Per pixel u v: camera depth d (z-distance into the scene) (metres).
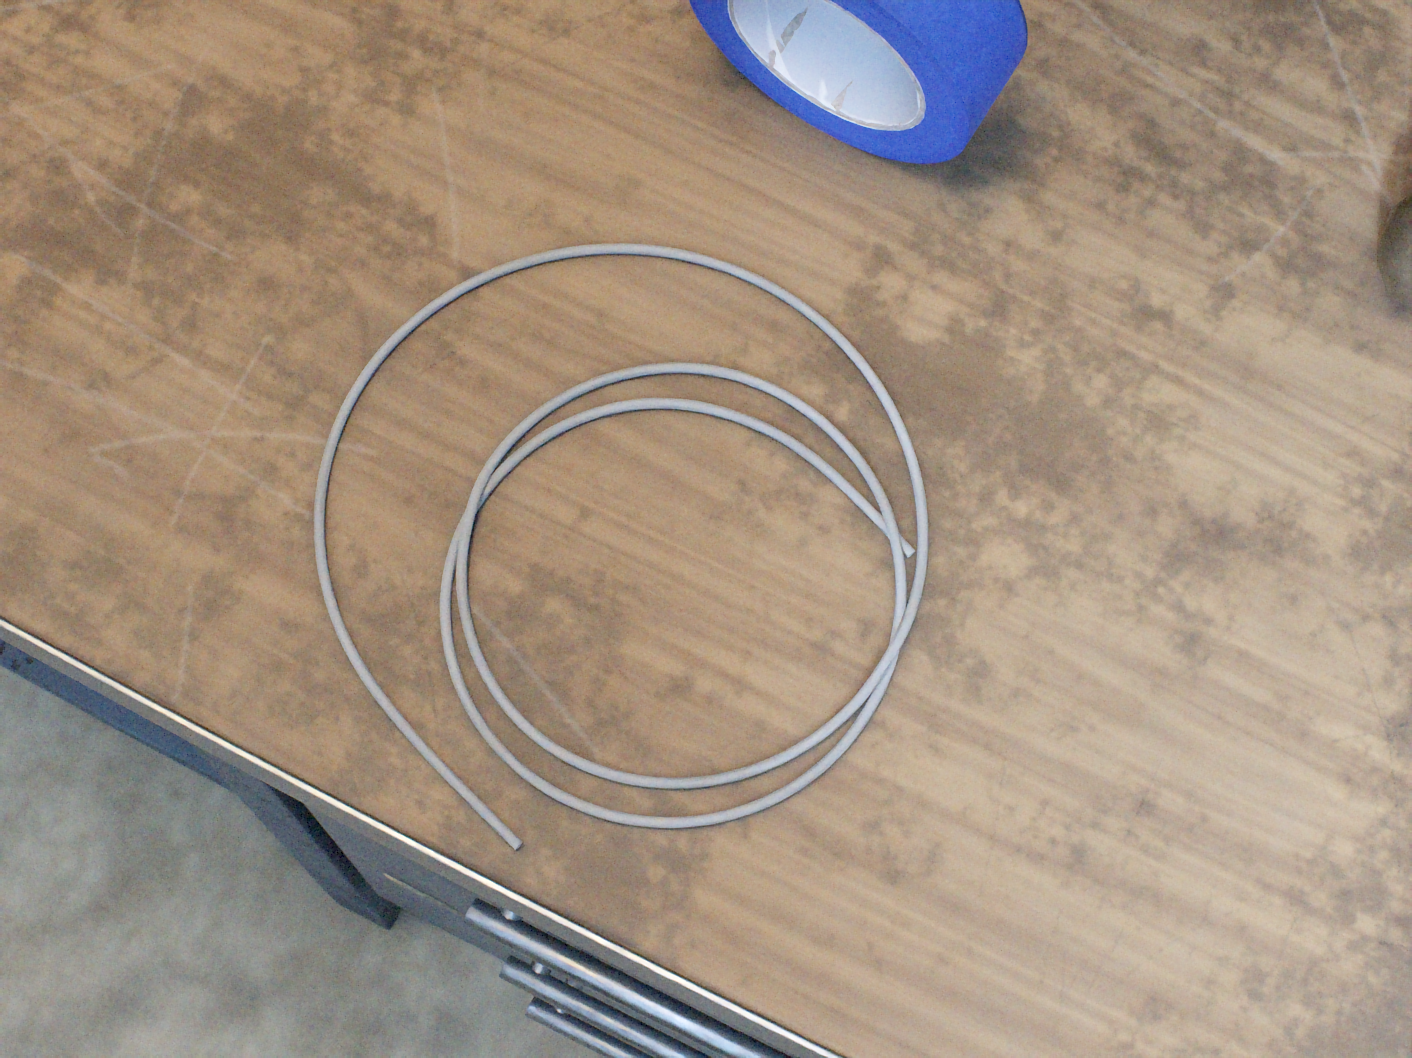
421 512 0.906
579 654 0.891
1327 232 0.939
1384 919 0.863
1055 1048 0.850
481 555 0.901
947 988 0.856
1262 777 0.878
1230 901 0.865
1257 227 0.939
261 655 0.890
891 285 0.931
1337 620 0.894
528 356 0.923
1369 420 0.917
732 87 0.955
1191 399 0.919
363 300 0.930
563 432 0.915
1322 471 0.911
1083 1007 0.854
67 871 1.770
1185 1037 0.851
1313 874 0.868
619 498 0.907
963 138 0.889
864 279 0.932
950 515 0.906
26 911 1.761
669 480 0.909
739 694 0.887
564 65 0.958
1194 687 0.887
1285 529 0.904
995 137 0.949
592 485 0.909
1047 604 0.896
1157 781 0.877
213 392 0.919
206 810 1.784
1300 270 0.934
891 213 0.940
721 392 0.919
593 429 0.915
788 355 0.923
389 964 1.752
